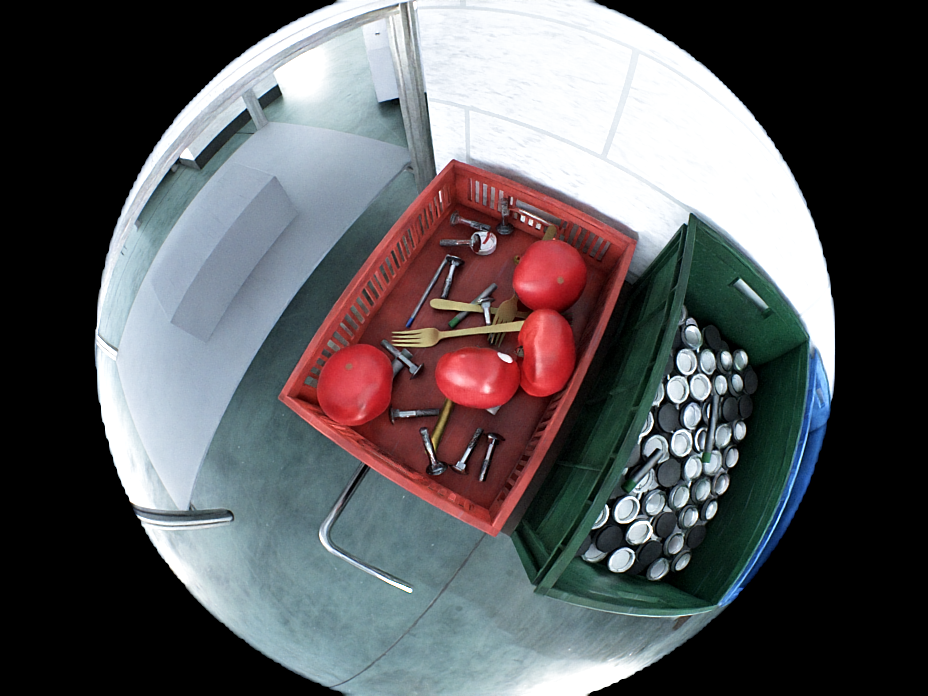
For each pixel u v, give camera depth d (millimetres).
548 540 295
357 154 849
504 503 346
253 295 726
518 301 507
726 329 427
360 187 806
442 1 193
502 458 445
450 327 498
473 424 459
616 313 513
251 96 777
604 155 355
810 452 309
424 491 345
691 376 433
